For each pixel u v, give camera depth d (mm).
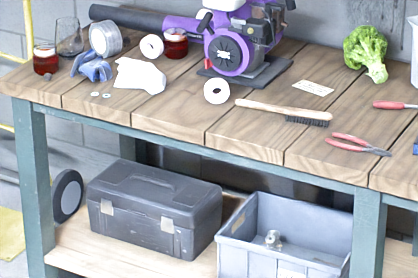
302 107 3055
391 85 3179
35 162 3330
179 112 3030
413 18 3138
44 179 3394
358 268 2902
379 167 2758
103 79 3199
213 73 3225
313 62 3322
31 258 3515
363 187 2790
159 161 3969
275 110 2973
